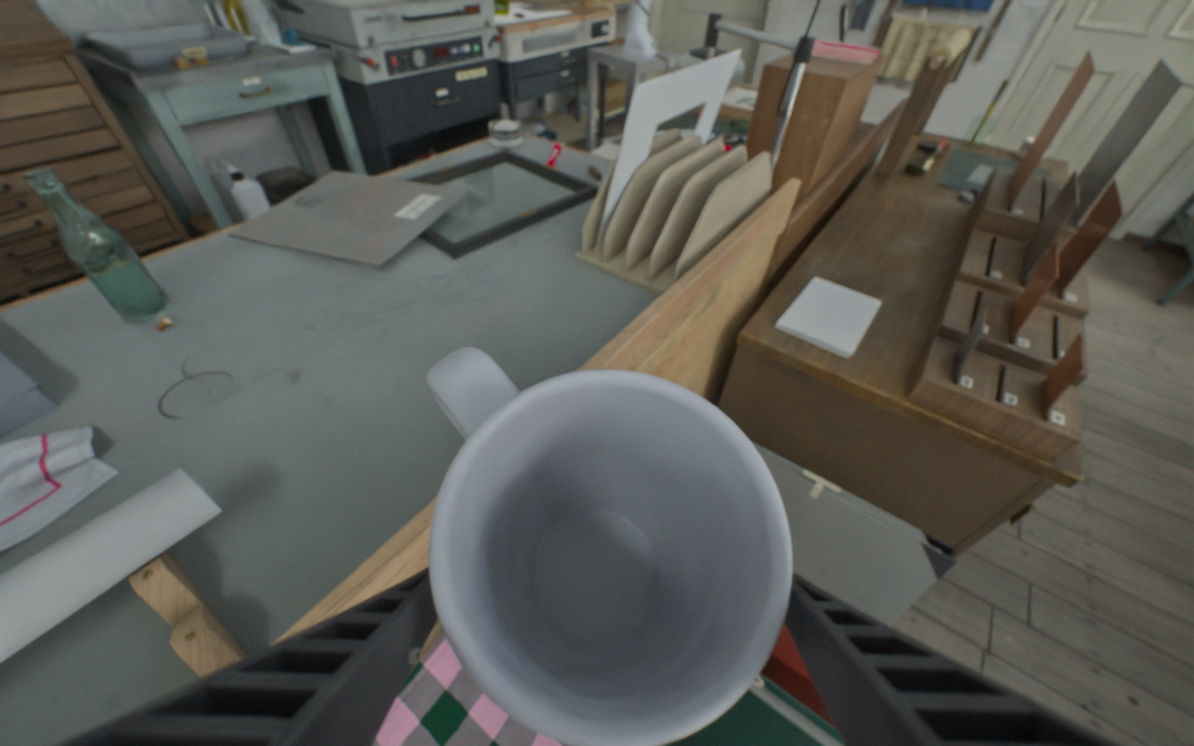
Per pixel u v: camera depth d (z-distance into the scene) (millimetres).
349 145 2146
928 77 1310
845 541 803
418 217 832
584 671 149
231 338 634
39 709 341
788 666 683
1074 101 912
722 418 122
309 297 707
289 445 514
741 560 126
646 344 607
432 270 772
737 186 755
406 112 2215
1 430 504
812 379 877
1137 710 1130
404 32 2030
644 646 163
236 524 447
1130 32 2463
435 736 338
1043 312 873
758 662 95
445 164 1092
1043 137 1054
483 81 2483
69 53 1395
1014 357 796
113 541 361
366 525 451
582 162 1132
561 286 752
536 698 94
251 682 72
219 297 698
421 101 2252
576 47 2897
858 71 1010
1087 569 1379
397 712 347
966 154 1680
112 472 480
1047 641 1234
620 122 4211
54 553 347
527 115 3758
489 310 700
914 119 1379
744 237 767
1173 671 1194
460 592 105
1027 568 1375
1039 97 2795
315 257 786
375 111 2097
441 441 525
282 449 510
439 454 513
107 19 1769
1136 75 2530
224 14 1992
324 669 81
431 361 617
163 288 709
